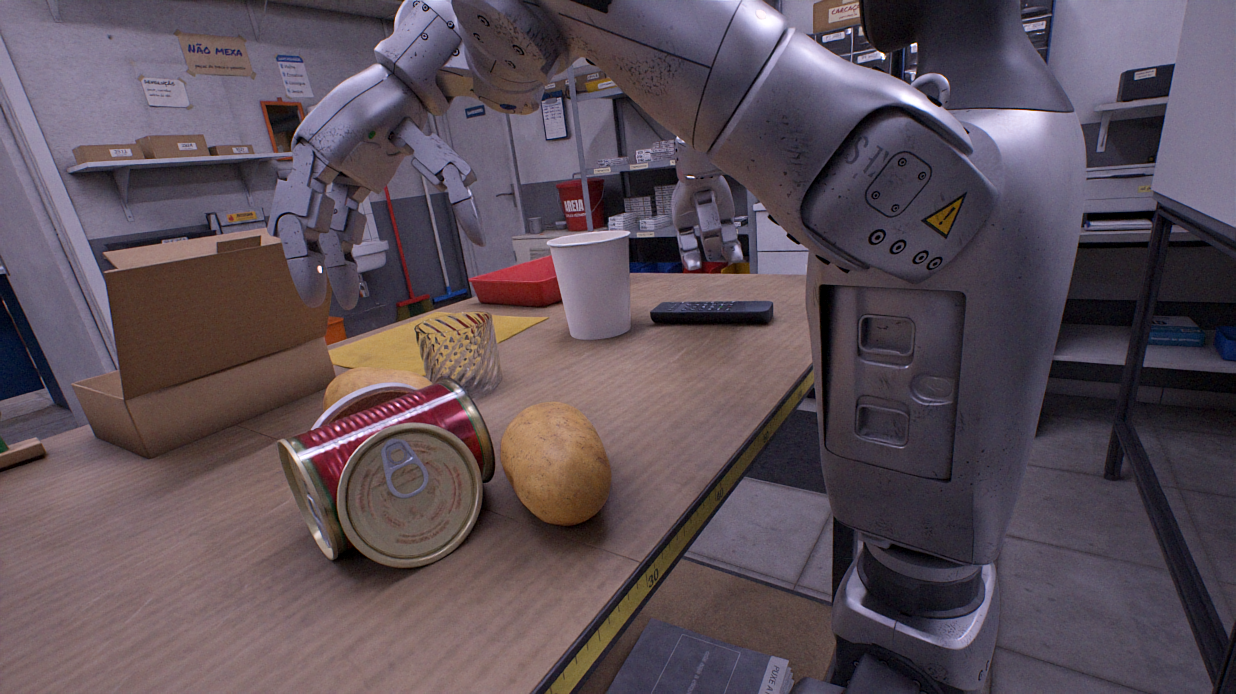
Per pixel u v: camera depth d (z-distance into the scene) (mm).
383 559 345
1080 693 1163
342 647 303
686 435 489
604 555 350
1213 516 1606
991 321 296
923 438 343
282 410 661
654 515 384
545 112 3315
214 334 577
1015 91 295
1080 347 2046
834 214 260
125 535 437
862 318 343
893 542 414
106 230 2553
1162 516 1316
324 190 383
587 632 296
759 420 500
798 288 935
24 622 352
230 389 626
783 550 1673
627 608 327
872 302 337
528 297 1015
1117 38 1963
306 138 356
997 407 313
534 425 382
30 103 2320
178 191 2759
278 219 362
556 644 289
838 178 254
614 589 321
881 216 257
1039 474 1885
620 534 368
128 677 300
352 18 3382
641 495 409
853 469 383
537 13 248
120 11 2521
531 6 245
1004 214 276
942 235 272
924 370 329
